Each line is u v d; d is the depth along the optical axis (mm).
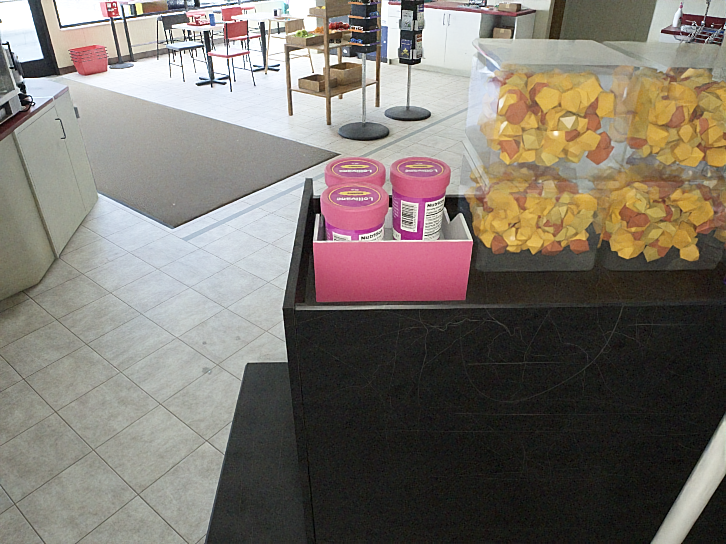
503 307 389
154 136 5238
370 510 526
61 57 7628
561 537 564
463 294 461
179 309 2847
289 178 4346
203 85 7015
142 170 4487
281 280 3085
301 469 488
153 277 3109
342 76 5703
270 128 5449
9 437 2107
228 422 2193
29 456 2031
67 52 7670
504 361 419
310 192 555
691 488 438
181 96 6548
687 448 486
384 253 437
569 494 520
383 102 6280
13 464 1997
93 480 1947
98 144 5053
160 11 8641
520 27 6743
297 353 412
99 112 5974
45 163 3184
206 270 3174
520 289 479
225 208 3880
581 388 437
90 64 7589
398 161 510
